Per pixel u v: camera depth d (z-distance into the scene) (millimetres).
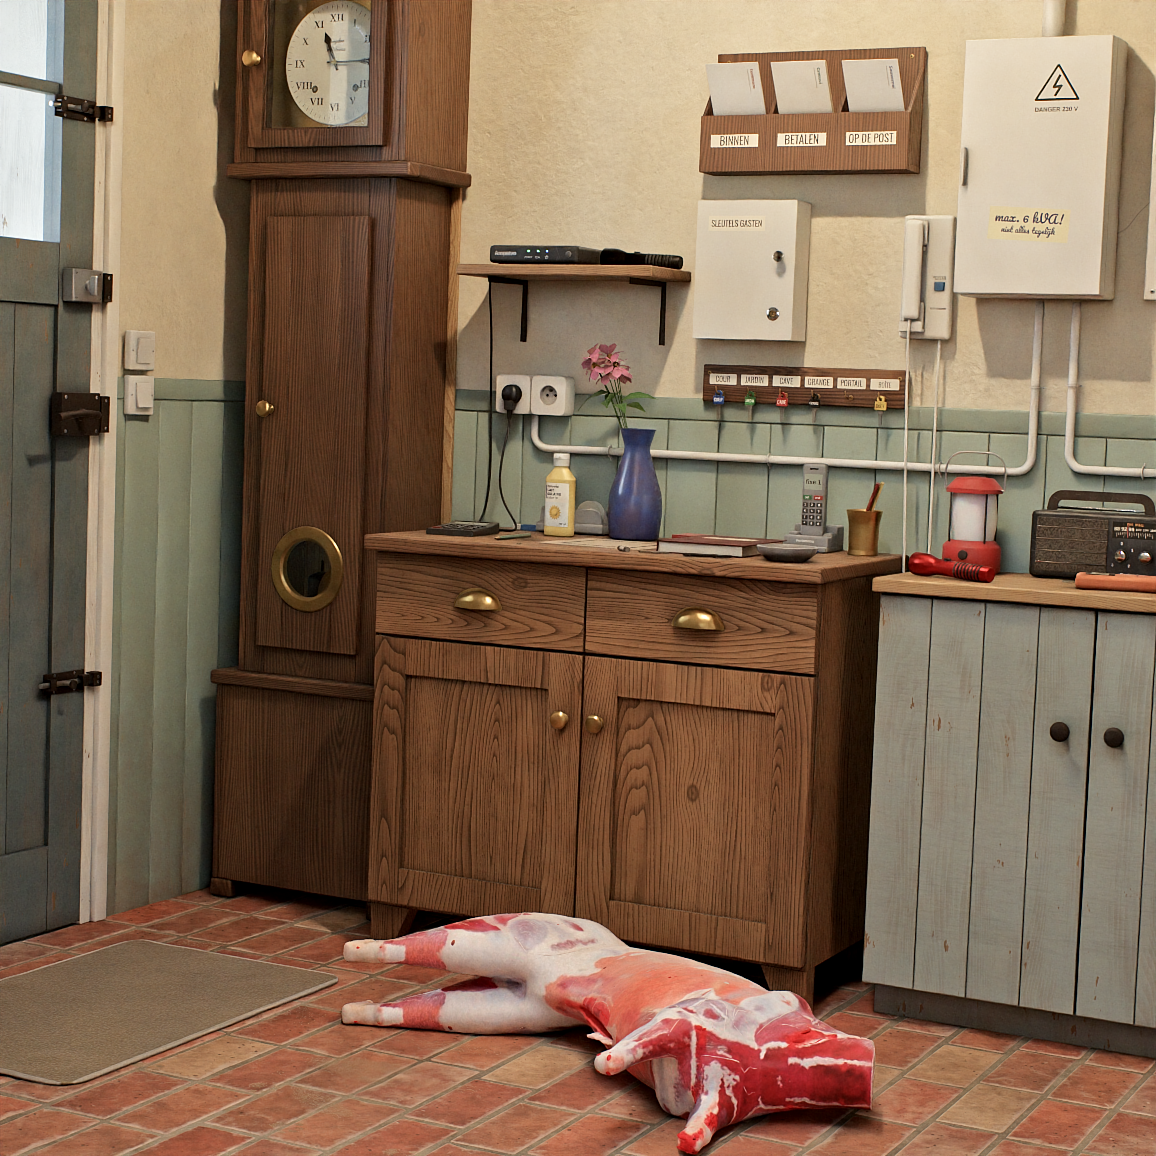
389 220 4592
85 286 4395
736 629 4049
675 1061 3437
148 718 4714
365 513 4656
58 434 4370
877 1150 3367
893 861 4043
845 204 4406
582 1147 3331
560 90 4676
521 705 4269
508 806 4294
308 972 4235
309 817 4736
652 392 4619
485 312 4788
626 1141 3367
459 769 4339
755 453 4513
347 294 4628
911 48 4311
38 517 4376
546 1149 3316
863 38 4371
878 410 4352
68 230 4382
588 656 4189
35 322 4330
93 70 4415
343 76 4667
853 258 4406
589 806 4205
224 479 4894
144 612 4678
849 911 4229
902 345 4371
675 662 4130
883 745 4039
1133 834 3842
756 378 4485
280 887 4781
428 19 4586
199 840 4905
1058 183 4090
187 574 4799
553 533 4512
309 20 4700
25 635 4367
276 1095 3520
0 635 4303
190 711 4843
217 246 4825
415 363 4692
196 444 4796
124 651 4628
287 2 4726
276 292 4708
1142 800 3832
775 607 4013
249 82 4687
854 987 4296
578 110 4660
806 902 4032
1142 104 4134
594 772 4196
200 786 4894
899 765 4028
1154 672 3816
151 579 4691
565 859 4234
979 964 3980
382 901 4450
